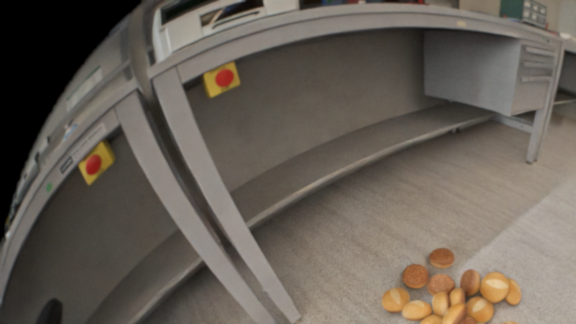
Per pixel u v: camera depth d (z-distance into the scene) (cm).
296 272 107.3
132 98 17.6
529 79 92.5
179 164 74.4
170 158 66.4
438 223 121.9
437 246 113.5
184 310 98.5
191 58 21.5
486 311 90.1
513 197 135.1
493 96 103.9
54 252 37.7
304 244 116.5
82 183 38.8
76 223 44.3
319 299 99.5
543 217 126.2
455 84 110.8
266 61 70.9
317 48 81.1
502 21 58.9
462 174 147.7
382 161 158.5
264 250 115.9
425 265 107.7
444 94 119.7
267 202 89.2
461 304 80.4
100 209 52.9
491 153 166.0
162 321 95.5
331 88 102.9
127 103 17.4
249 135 91.5
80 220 45.7
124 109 17.7
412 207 129.0
